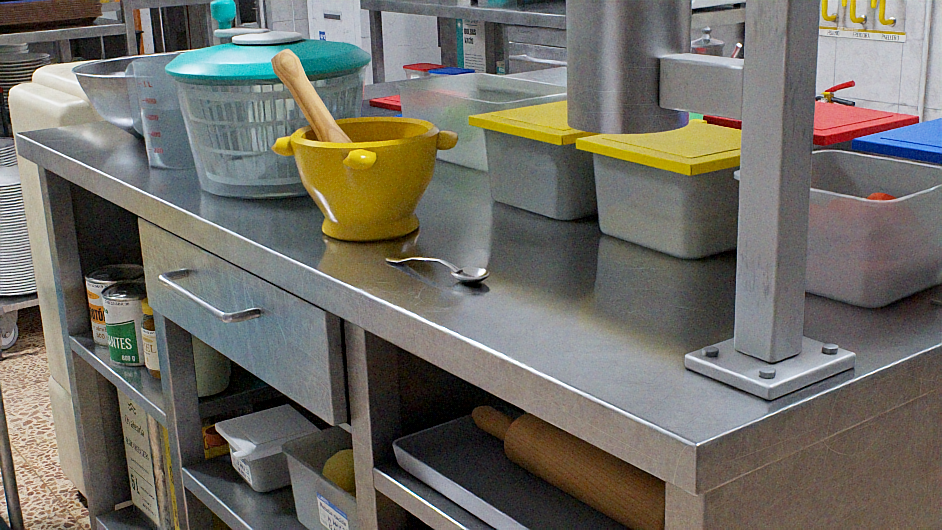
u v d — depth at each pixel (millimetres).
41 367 3403
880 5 3636
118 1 5306
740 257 875
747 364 875
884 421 967
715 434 792
